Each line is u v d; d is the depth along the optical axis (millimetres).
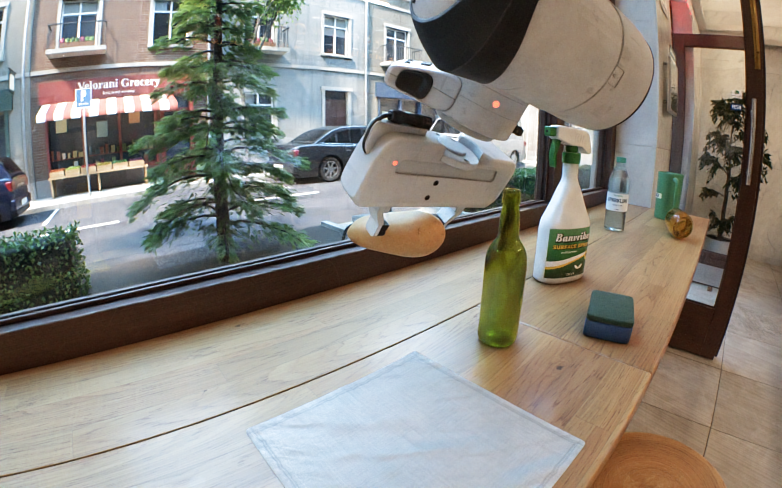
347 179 334
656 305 510
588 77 192
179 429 280
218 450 262
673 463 450
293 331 466
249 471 245
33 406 253
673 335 1708
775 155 2706
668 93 1262
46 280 1759
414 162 333
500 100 294
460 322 494
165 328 433
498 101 295
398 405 332
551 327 470
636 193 1403
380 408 328
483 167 382
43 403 262
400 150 310
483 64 184
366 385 362
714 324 1509
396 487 238
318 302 552
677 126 2495
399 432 296
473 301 557
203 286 463
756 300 2129
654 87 1243
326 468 255
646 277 627
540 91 206
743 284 2456
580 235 596
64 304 360
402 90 319
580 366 379
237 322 481
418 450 275
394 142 303
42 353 321
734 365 1443
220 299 480
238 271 515
